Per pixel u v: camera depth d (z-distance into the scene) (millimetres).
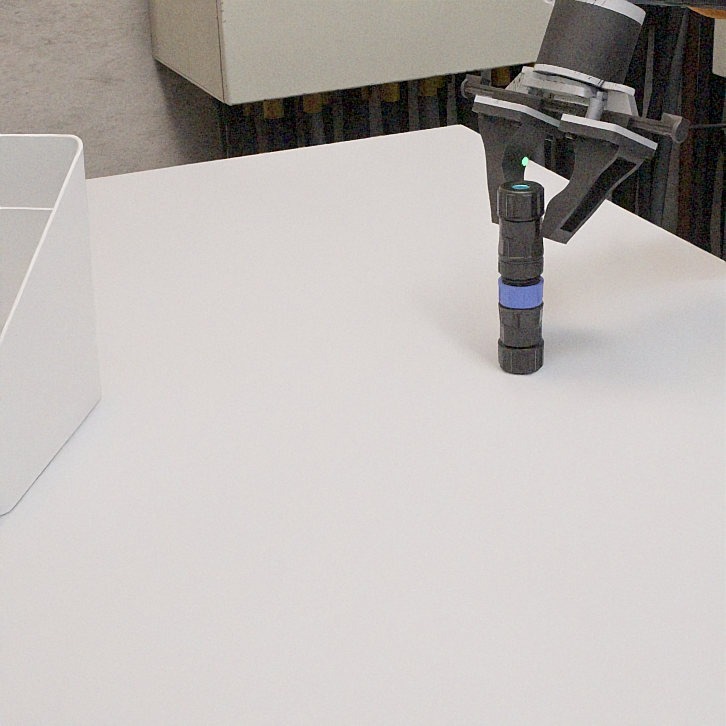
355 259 1247
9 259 941
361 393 1015
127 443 961
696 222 2281
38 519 877
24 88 1992
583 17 974
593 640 748
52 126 2023
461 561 819
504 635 754
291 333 1112
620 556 817
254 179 1457
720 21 2099
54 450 944
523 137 1021
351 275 1215
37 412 914
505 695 710
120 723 702
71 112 2026
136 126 2067
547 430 955
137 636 766
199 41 1845
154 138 2082
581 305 1139
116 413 1001
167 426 981
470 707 703
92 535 859
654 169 2267
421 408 990
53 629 774
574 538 836
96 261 1267
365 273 1217
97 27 2002
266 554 833
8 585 814
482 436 951
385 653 744
